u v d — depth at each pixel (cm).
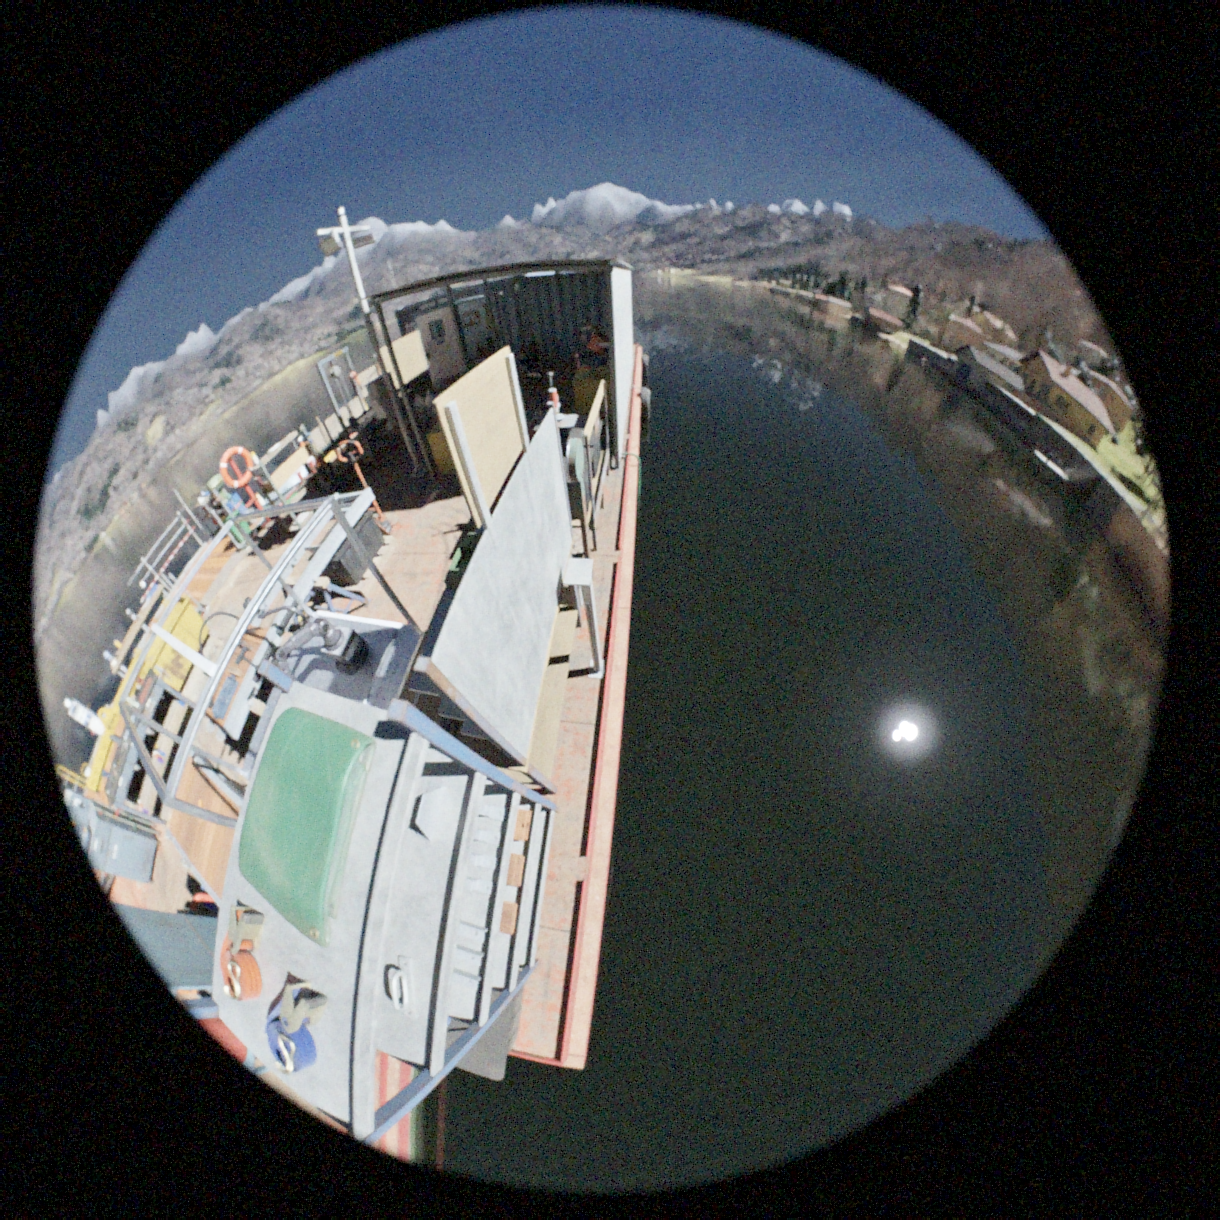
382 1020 36.1
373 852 44.1
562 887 154.1
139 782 124.9
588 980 123.0
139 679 135.8
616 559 305.8
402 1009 37.9
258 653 171.0
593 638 203.1
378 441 470.0
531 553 124.2
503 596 99.6
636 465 421.3
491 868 96.1
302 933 29.2
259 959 22.4
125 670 225.9
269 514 110.8
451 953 53.0
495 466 89.7
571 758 203.5
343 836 42.8
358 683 154.6
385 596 297.5
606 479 386.4
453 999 62.5
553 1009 105.3
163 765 138.4
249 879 31.7
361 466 452.7
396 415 368.8
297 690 64.9
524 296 587.3
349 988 25.7
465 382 66.4
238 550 401.4
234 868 33.9
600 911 151.1
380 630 175.9
